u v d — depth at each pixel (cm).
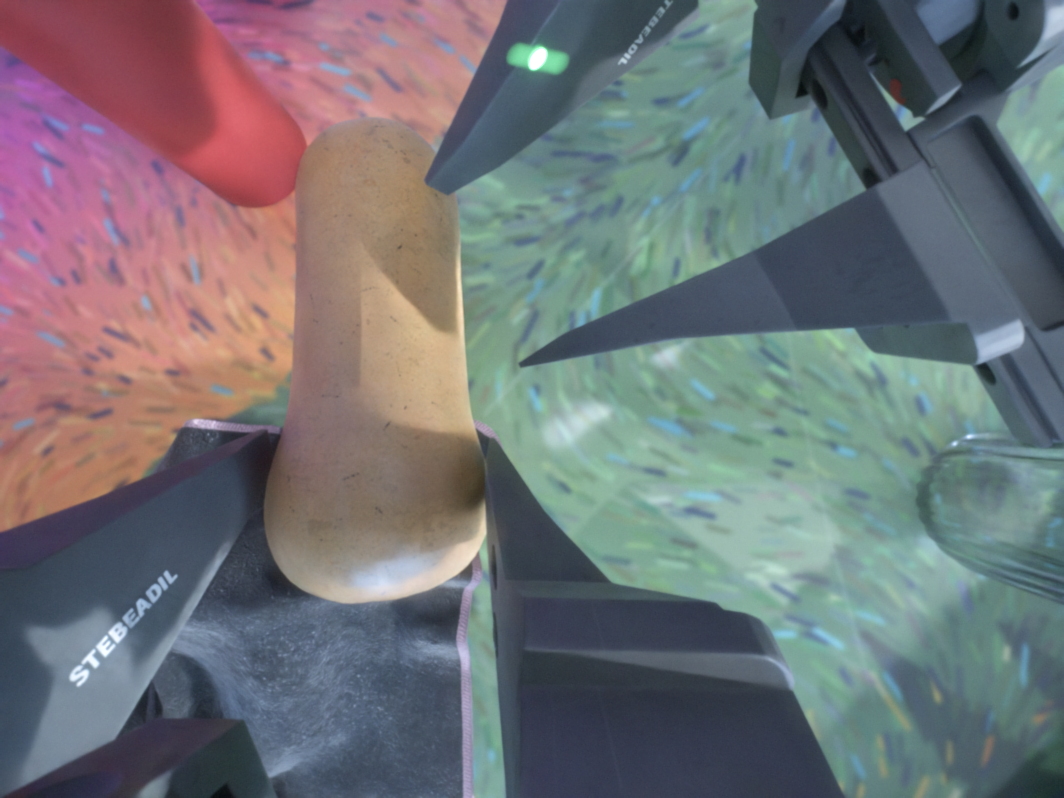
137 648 8.9
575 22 10.0
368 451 10.5
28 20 12.8
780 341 22.7
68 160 24.7
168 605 9.5
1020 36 6.2
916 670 21.5
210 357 23.7
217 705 20.7
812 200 23.0
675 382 22.7
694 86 23.6
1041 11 5.8
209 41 17.0
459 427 12.1
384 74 24.3
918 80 7.4
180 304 24.0
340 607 19.7
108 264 24.2
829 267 7.4
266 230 24.0
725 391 22.6
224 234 24.1
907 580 21.8
